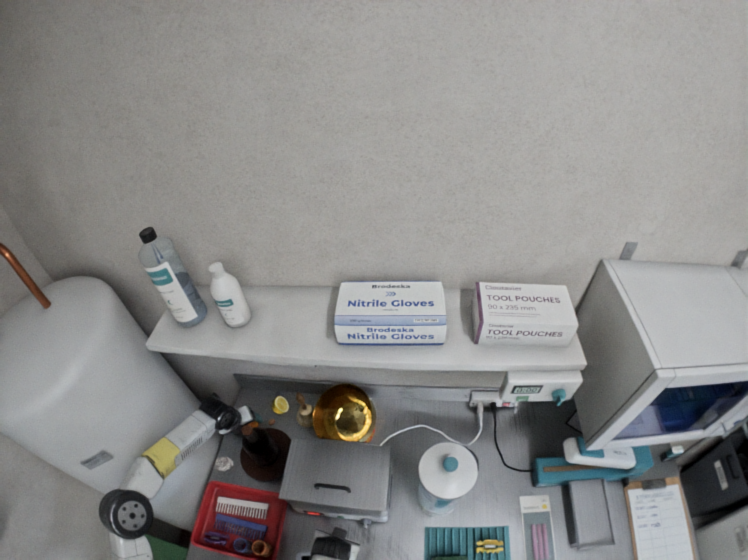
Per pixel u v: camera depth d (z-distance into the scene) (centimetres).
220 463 101.1
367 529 87.6
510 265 73.1
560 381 62.1
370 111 54.3
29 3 39.3
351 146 59.2
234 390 131.4
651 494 79.0
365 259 77.2
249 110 56.0
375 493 78.0
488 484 92.7
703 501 121.3
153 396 85.6
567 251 68.2
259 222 73.3
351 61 48.7
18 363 57.6
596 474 83.4
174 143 61.4
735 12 28.7
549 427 102.2
